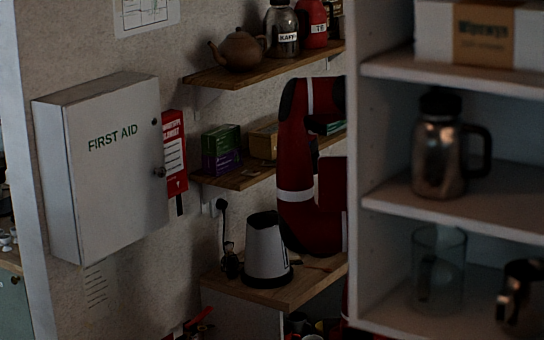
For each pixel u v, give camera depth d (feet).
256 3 10.061
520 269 4.869
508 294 4.574
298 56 9.947
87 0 7.955
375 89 4.773
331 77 7.898
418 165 4.732
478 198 4.746
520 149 5.242
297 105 7.829
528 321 4.691
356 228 4.877
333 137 10.641
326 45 10.397
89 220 7.825
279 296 9.479
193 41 9.294
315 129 9.216
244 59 9.153
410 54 4.747
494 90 4.172
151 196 8.457
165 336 9.777
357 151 4.727
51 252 8.130
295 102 7.828
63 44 7.823
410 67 4.459
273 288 9.660
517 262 4.852
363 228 4.937
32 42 7.517
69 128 7.433
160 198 8.570
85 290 8.613
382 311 5.143
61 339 8.443
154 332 9.608
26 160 7.787
